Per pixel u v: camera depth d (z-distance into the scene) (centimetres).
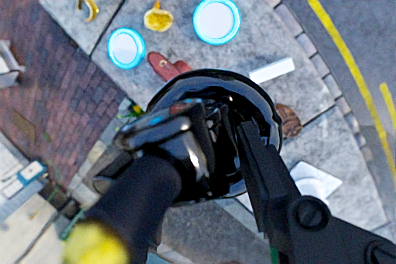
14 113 200.5
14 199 226.8
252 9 32.0
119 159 5.1
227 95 10.0
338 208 51.9
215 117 5.9
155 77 42.8
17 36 145.3
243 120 11.3
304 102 38.7
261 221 5.4
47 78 163.9
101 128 179.3
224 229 222.5
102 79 152.1
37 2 124.8
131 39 37.8
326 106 38.1
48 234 221.3
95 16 37.5
